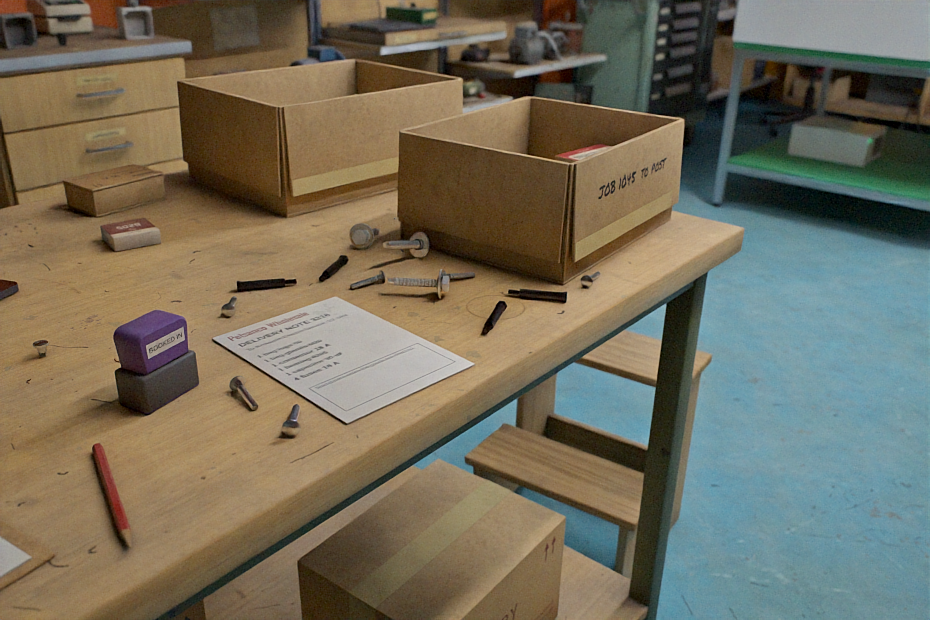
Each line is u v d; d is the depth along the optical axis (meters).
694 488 2.011
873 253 3.506
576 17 4.559
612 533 1.856
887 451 2.171
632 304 0.948
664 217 1.157
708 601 1.675
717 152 5.031
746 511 1.936
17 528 0.561
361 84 1.481
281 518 0.600
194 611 1.157
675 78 4.662
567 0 4.674
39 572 0.524
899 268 3.356
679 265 1.023
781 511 1.938
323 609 1.191
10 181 2.232
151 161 2.508
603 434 1.906
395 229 1.120
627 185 1.015
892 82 5.768
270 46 3.378
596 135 1.200
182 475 0.618
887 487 2.030
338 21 3.553
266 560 1.480
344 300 0.908
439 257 1.030
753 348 2.689
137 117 2.435
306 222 1.138
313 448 0.653
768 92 6.612
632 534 1.619
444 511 1.297
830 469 2.094
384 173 1.244
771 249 3.525
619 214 1.013
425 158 1.009
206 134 1.227
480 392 0.755
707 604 1.667
